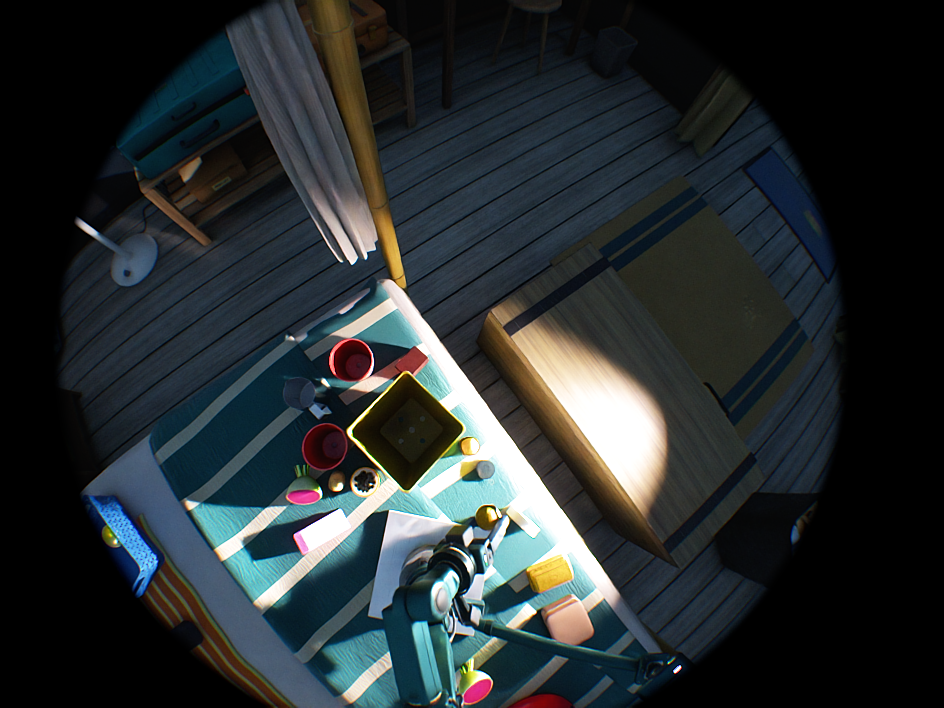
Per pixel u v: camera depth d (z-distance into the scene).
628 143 1.818
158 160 1.105
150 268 1.544
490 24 2.002
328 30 0.379
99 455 1.355
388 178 1.702
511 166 1.745
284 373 0.915
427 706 0.367
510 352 1.169
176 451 0.855
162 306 1.519
